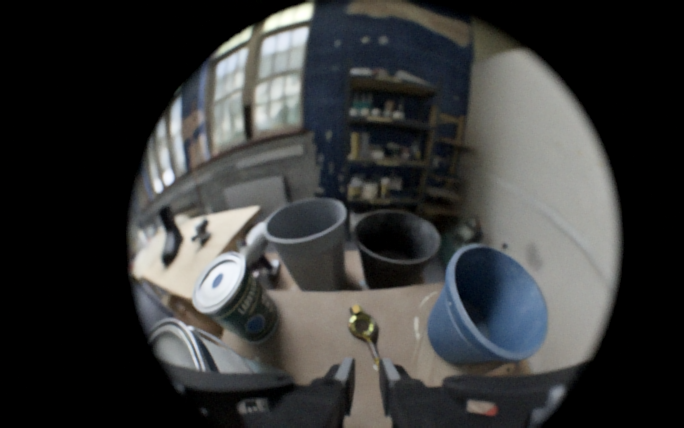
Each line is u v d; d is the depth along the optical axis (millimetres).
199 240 350
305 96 908
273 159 1244
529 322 107
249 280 145
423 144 1407
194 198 1155
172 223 266
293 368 141
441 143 1399
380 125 1216
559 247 473
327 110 1063
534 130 458
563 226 428
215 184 1195
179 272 228
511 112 583
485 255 189
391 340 194
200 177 995
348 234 1581
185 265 262
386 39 522
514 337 117
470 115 1089
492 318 190
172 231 267
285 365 142
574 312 263
